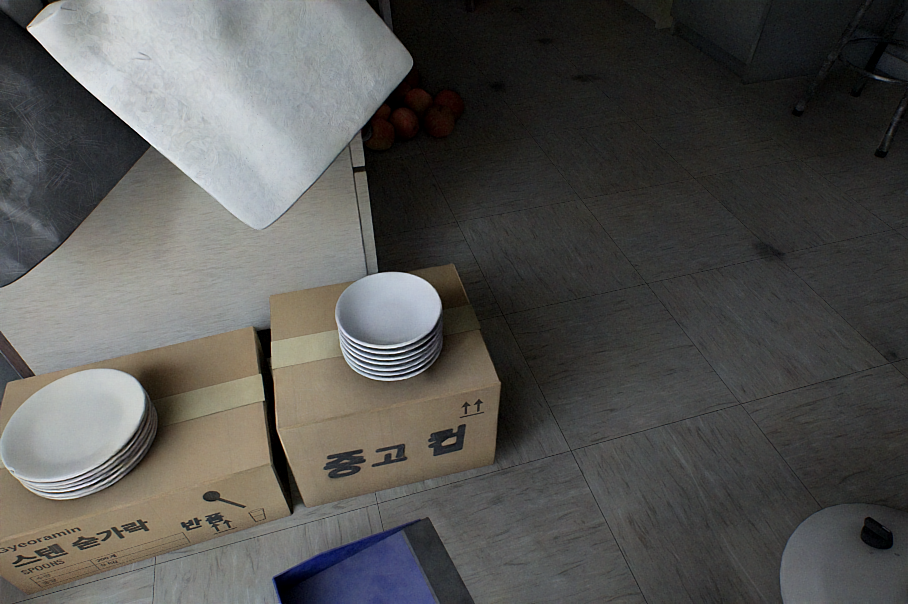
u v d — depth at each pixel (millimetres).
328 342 800
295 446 733
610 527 821
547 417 950
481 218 1327
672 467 886
